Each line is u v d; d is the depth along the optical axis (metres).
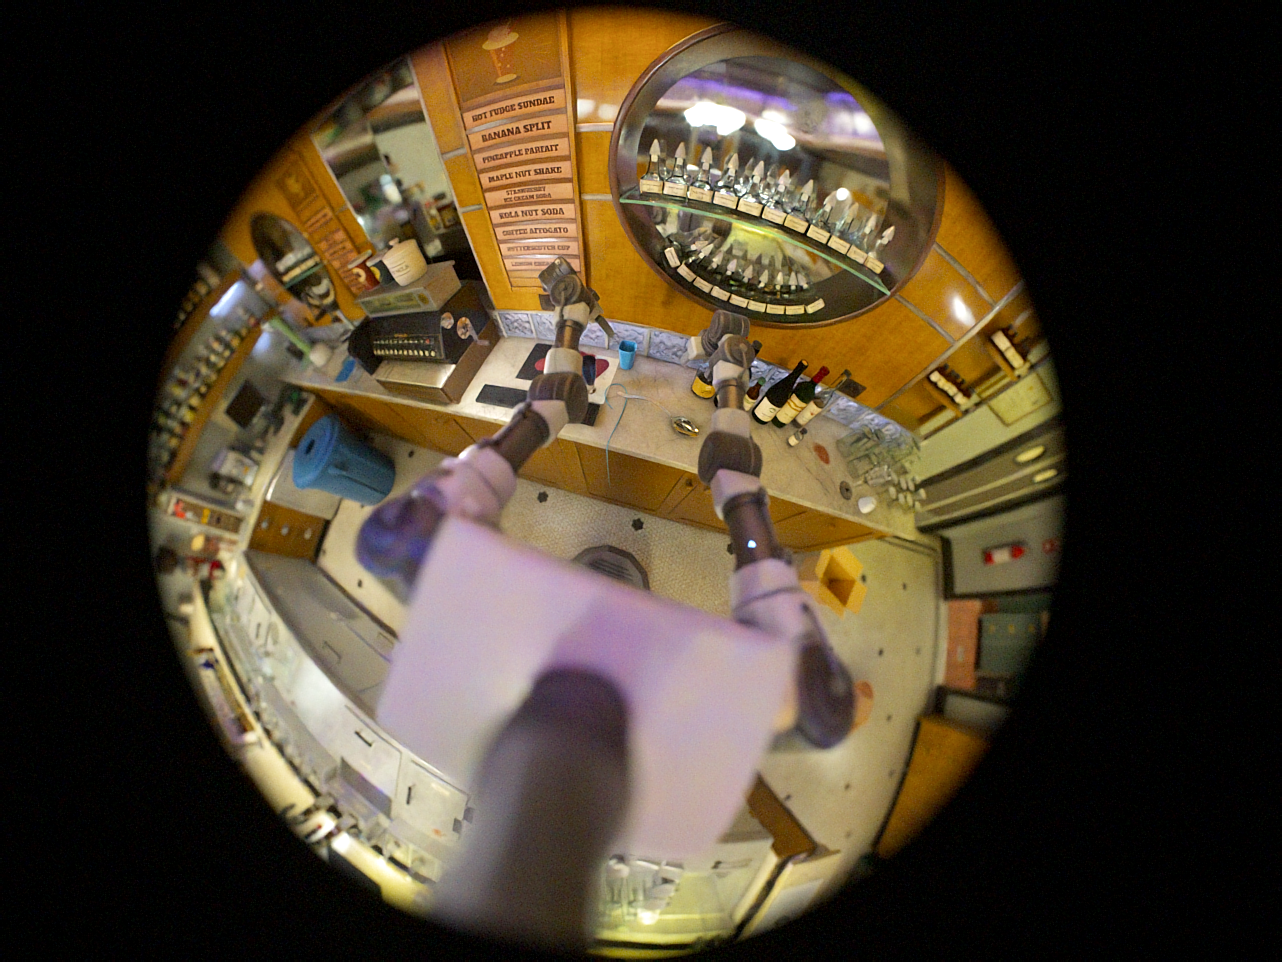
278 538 1.103
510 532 1.656
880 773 0.772
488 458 0.280
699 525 1.508
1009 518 0.675
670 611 0.129
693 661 0.116
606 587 0.135
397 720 0.096
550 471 1.350
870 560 1.505
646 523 1.675
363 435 1.863
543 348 0.966
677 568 1.567
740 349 0.404
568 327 0.432
